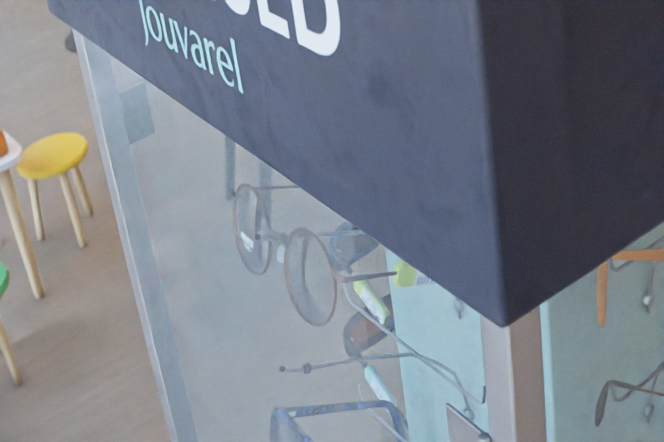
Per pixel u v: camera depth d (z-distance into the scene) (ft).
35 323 12.044
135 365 11.169
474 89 1.401
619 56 1.510
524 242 1.509
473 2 1.347
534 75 1.431
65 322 11.967
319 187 1.864
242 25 1.903
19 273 12.914
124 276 12.491
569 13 1.434
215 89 2.093
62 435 10.481
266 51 1.859
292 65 1.797
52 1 2.792
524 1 1.386
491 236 1.484
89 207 13.635
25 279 12.789
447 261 1.598
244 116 2.023
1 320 10.998
